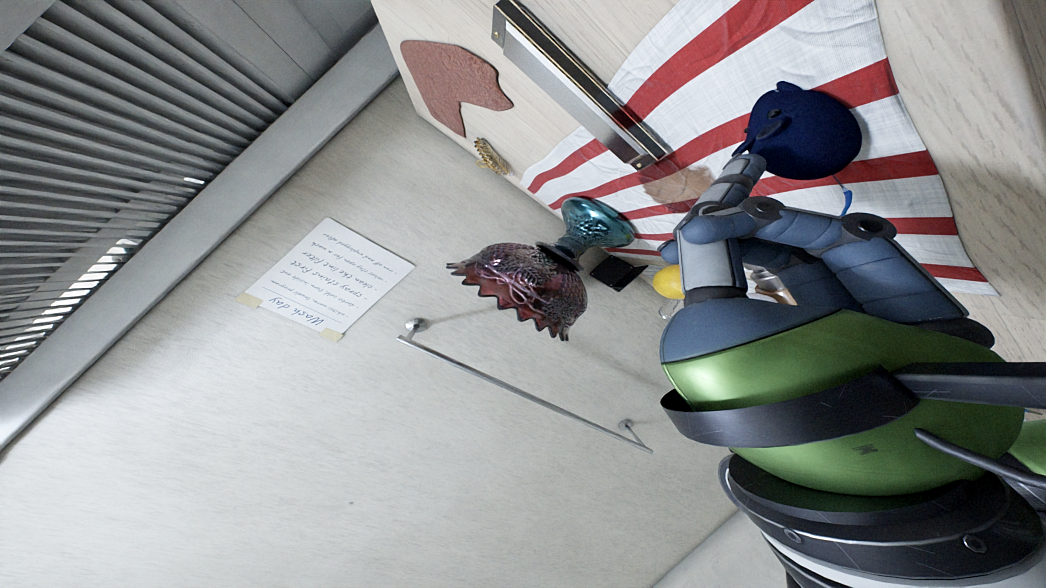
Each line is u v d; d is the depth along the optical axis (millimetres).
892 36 108
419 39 293
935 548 54
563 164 368
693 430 82
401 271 592
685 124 200
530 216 624
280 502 668
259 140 474
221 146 459
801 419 64
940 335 78
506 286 365
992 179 131
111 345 513
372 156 531
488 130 407
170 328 531
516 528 858
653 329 778
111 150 358
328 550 732
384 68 486
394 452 700
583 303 417
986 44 97
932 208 156
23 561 579
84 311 481
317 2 395
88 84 344
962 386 56
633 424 853
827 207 196
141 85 341
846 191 151
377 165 536
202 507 631
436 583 844
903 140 135
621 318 745
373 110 513
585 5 163
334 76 474
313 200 528
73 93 306
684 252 118
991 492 59
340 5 419
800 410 64
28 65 263
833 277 113
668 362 96
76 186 360
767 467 78
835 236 101
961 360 71
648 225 394
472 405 714
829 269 115
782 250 122
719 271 104
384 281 589
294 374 601
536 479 825
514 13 185
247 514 658
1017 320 194
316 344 595
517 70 250
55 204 417
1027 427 196
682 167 243
